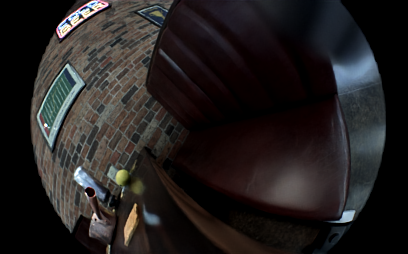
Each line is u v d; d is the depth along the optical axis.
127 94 0.862
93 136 0.616
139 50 0.956
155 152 0.940
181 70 0.548
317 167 0.178
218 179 0.450
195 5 0.235
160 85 0.759
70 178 0.329
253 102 0.446
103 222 0.123
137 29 0.936
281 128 0.366
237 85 0.430
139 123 0.901
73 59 0.422
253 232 0.433
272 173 0.290
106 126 0.711
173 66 0.536
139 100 0.927
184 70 0.518
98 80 0.679
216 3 0.208
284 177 0.248
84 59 0.538
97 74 0.668
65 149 0.369
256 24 0.217
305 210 0.132
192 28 0.318
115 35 0.761
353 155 0.205
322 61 0.167
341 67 0.426
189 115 0.863
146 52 1.004
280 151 0.317
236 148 0.495
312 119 0.266
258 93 0.403
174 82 0.631
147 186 0.138
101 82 0.701
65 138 0.389
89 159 0.547
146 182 0.154
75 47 0.398
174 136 1.071
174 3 0.266
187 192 1.017
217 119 0.687
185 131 1.144
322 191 0.126
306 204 0.141
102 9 0.479
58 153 0.285
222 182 0.422
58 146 0.301
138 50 0.949
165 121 1.045
